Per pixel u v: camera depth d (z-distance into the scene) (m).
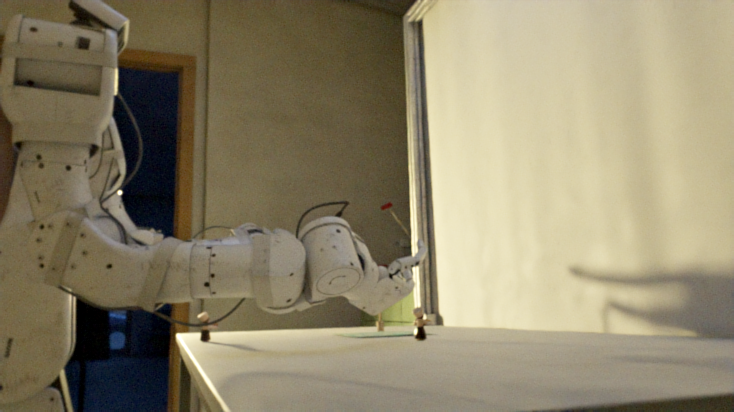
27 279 0.884
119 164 1.255
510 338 1.061
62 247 0.773
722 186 0.937
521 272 1.449
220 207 3.088
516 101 1.500
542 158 1.391
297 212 3.313
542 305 1.362
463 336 1.172
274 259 0.831
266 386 0.474
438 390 0.427
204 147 3.129
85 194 0.826
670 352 0.692
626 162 1.132
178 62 3.155
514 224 1.485
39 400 0.908
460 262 1.762
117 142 1.242
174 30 3.189
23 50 0.784
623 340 0.928
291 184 3.323
